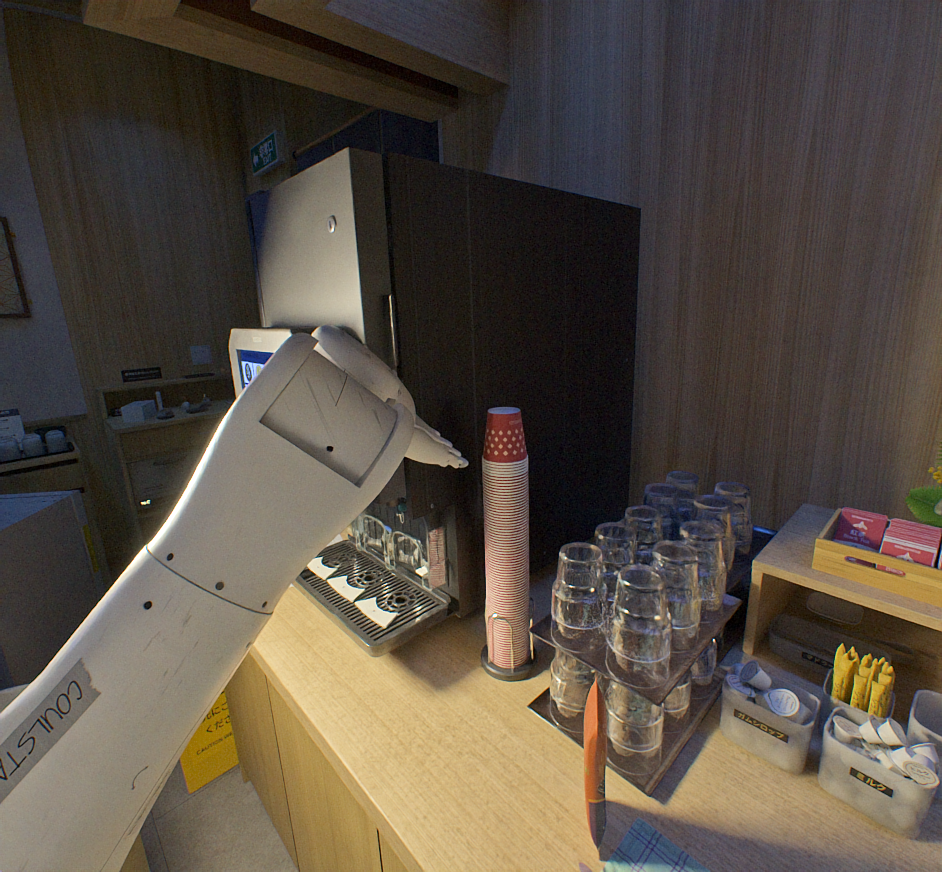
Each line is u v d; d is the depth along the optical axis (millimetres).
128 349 2804
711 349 1202
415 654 913
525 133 1473
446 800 638
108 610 234
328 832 935
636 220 1105
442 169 715
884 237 929
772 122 1021
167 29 1120
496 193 796
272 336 709
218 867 1318
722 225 1129
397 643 809
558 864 561
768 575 866
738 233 1108
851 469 1040
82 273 2609
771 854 563
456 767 684
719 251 1145
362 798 666
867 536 838
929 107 851
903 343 939
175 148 2809
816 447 1079
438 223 725
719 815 608
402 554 1008
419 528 940
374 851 762
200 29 1126
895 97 880
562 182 1414
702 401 1244
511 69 1465
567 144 1378
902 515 992
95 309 2671
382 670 875
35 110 2385
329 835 934
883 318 953
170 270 2887
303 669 884
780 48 987
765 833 585
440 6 1270
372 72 1415
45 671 229
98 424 2761
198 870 1312
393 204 668
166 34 1140
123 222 2697
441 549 899
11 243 2382
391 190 662
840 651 711
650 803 625
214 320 3097
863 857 554
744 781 649
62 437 2353
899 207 906
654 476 1385
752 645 872
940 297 890
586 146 1337
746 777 655
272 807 1289
